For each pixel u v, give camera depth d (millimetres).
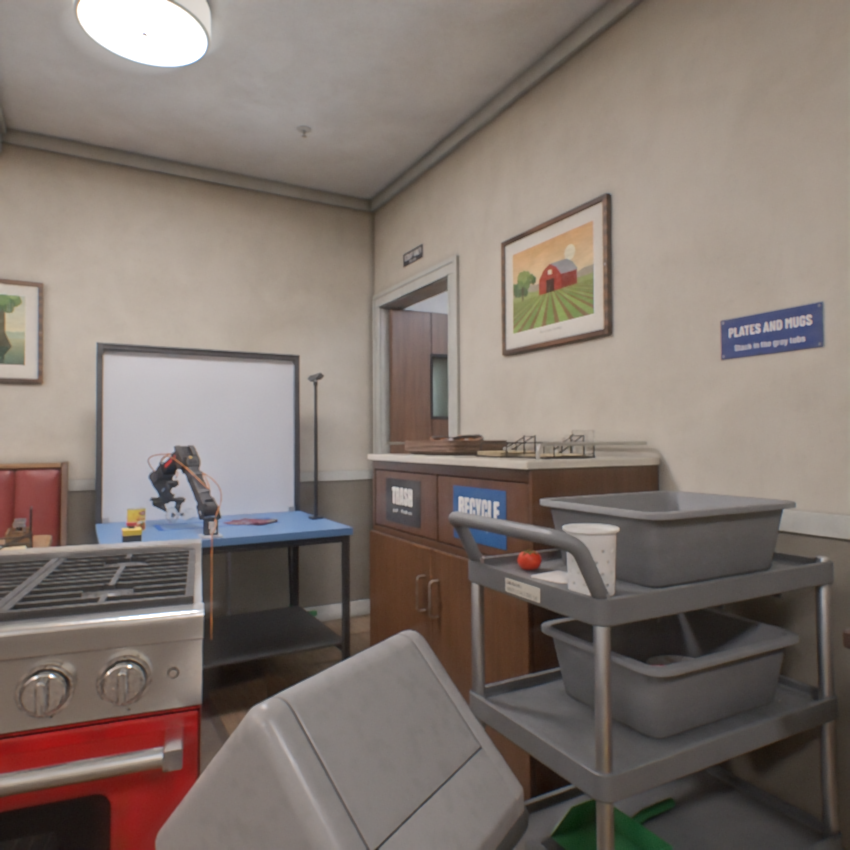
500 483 2016
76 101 2974
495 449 2595
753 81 1851
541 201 2690
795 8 1747
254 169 3711
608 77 2356
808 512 1695
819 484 1677
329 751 723
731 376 1902
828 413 1658
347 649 2863
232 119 3137
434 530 2388
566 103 2557
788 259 1754
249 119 3138
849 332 1615
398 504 2656
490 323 3018
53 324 3329
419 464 2491
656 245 2152
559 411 2580
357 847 664
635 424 2227
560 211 2583
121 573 1292
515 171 2852
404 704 851
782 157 1772
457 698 930
